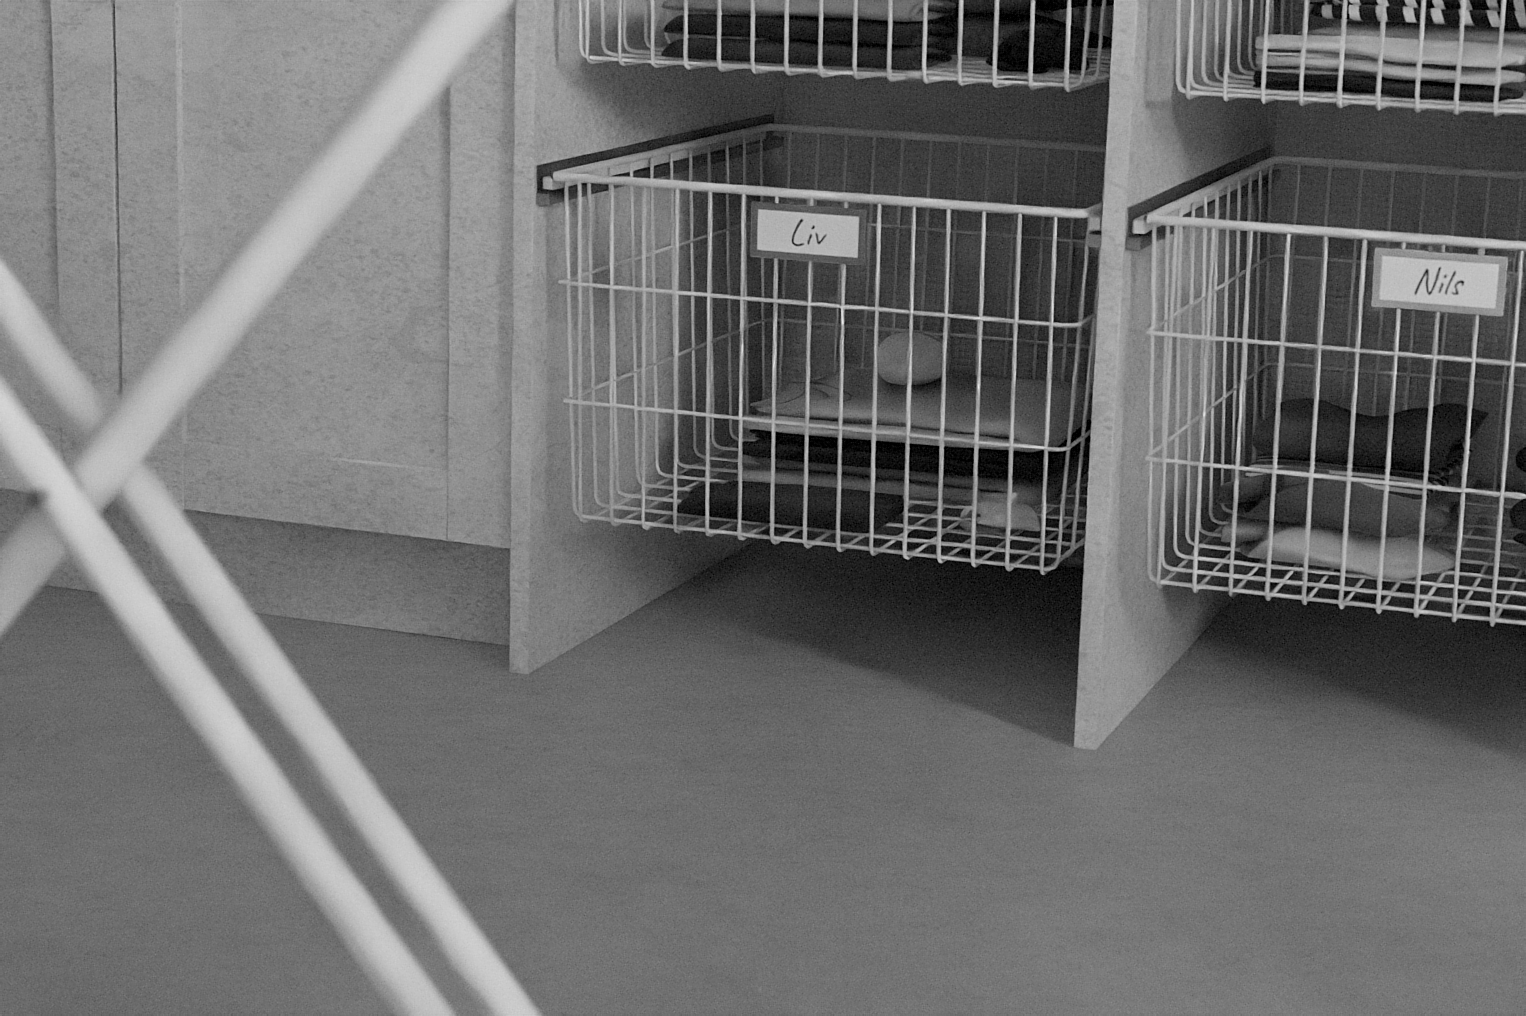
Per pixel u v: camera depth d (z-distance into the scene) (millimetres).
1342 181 2788
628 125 2596
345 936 1210
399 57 1151
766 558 2943
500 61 2424
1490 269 2175
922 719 2423
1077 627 2720
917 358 2699
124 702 2404
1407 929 1984
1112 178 2257
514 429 2475
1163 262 2400
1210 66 2491
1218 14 2370
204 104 2535
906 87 2917
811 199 2350
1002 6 2487
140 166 2560
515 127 2420
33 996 1804
